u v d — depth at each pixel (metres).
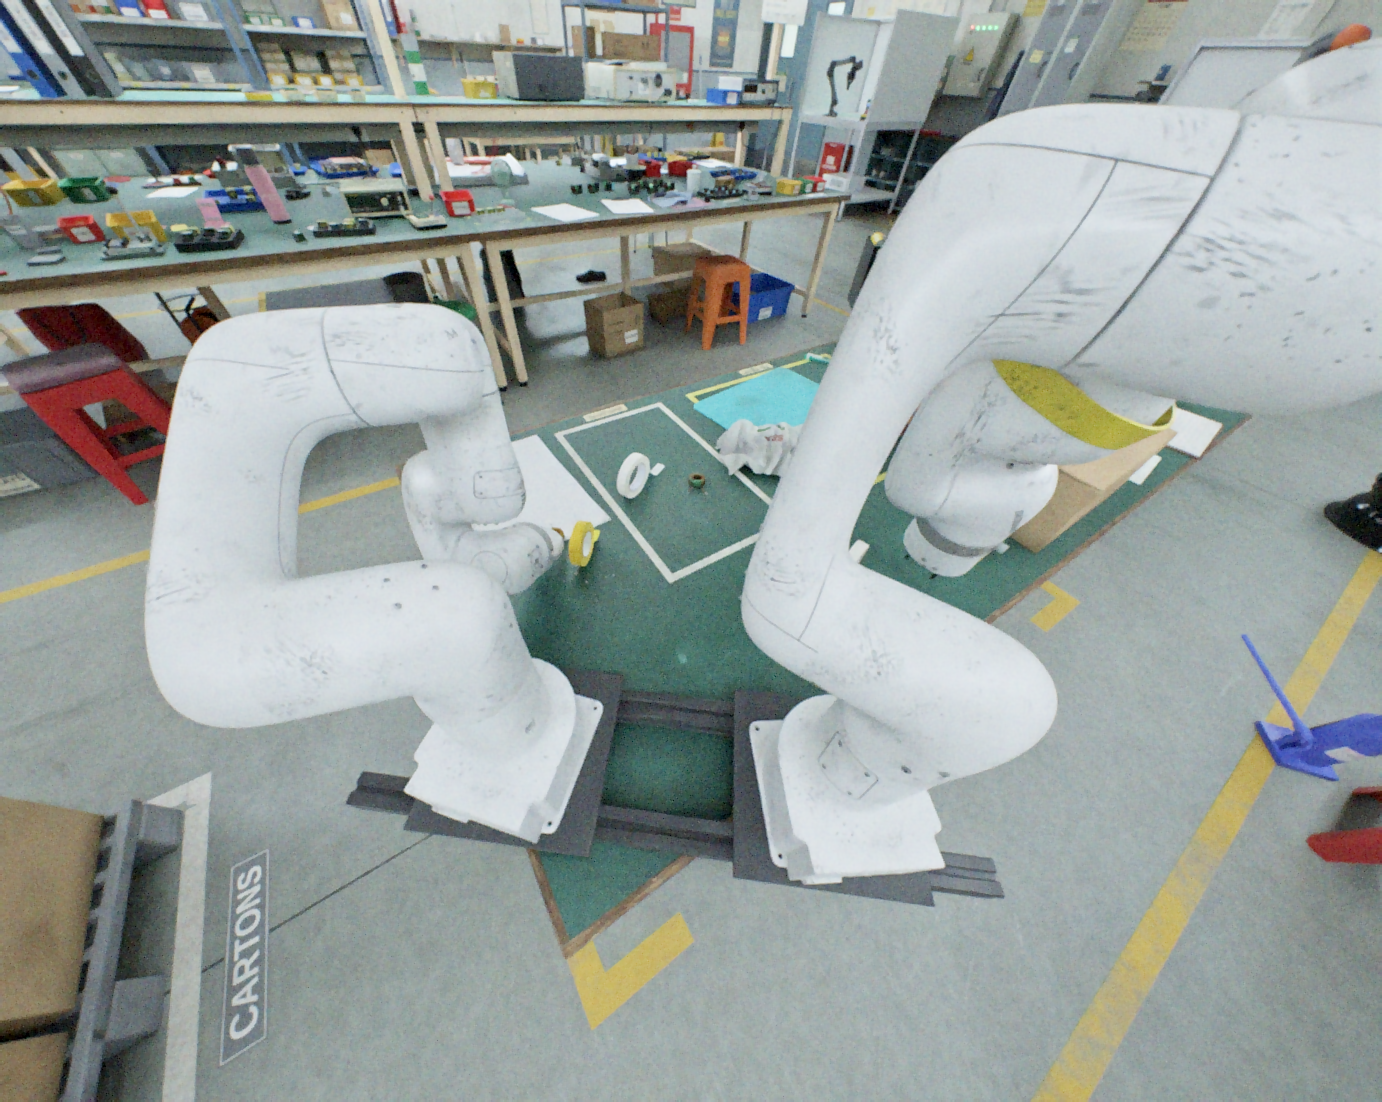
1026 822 1.101
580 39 4.040
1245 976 0.923
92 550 1.574
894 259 0.170
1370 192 0.114
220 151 4.856
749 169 3.209
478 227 1.882
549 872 0.403
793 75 6.690
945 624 0.221
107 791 1.075
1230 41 3.116
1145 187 0.131
